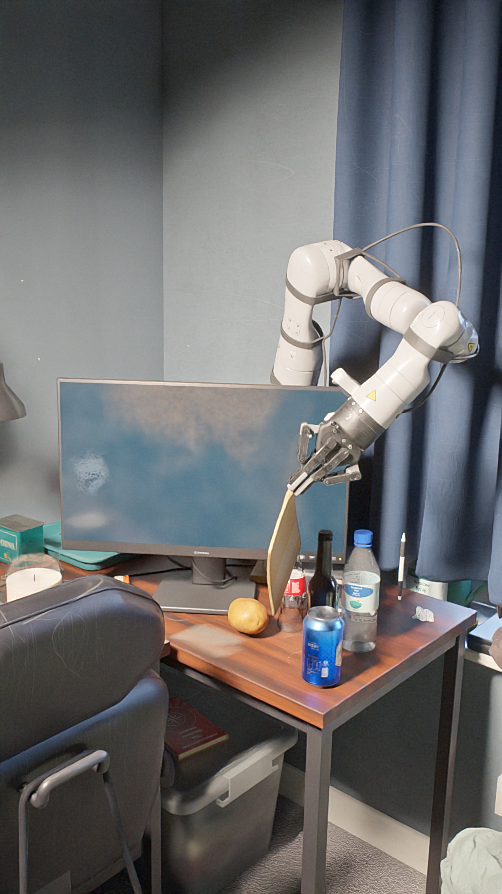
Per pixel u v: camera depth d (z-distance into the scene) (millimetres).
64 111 1911
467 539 1659
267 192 1949
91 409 1584
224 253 2068
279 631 1566
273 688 1364
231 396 1555
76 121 1940
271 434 1564
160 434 1583
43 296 1952
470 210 1480
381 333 1650
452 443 1586
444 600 1820
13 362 1921
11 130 1819
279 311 1984
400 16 1504
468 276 1506
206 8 1978
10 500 1979
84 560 1811
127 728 1244
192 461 1589
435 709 1878
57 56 1874
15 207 1858
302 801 2183
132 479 1607
